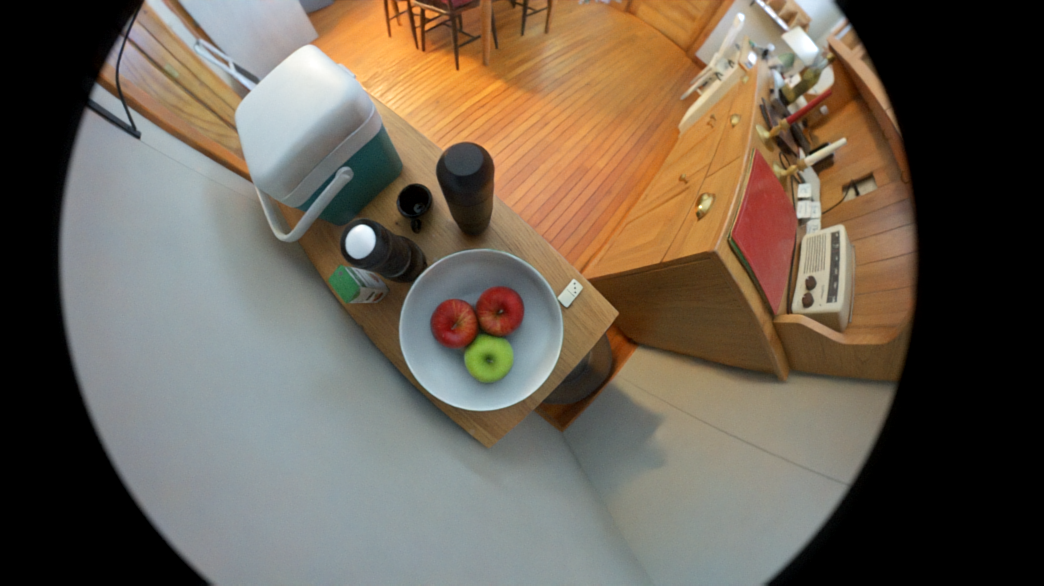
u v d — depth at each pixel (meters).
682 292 0.484
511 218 0.455
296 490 0.104
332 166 0.306
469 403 0.331
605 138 1.291
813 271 0.242
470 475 0.300
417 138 0.484
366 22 1.535
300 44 1.441
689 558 0.134
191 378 0.092
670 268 0.468
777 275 0.283
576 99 1.339
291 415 0.168
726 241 0.308
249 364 0.166
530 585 0.121
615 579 0.148
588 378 0.985
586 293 0.433
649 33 1.554
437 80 1.359
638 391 0.777
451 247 0.446
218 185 0.287
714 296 0.390
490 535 0.191
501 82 1.354
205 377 0.107
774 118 0.345
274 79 0.260
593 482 0.562
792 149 0.330
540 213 1.209
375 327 0.421
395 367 0.445
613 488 0.483
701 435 0.399
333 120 0.250
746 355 0.380
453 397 0.335
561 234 1.192
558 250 1.179
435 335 0.337
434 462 0.277
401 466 0.227
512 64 1.387
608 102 1.343
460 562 0.129
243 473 0.078
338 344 0.348
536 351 0.374
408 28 1.485
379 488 0.173
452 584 0.096
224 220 0.263
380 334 0.420
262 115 0.245
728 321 0.388
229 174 0.345
